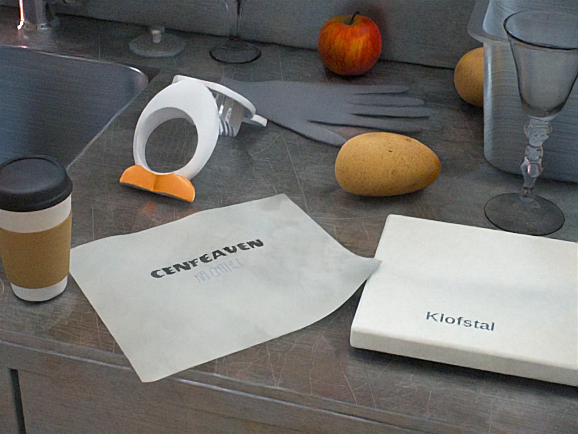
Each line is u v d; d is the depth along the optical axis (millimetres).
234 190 1025
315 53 1307
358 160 984
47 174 830
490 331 811
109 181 1032
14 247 828
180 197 995
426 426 767
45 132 1333
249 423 830
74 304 865
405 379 801
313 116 1154
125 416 863
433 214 1000
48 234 826
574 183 1058
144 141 1036
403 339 804
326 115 1156
